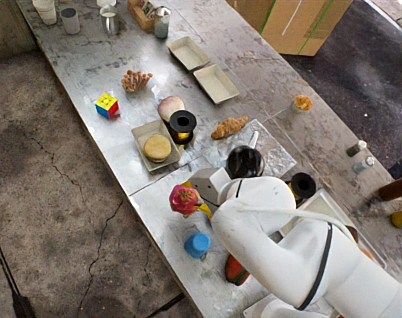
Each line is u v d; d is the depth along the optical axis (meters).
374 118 2.415
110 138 0.919
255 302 0.765
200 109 1.026
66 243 1.582
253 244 0.330
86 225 1.646
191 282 0.764
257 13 2.154
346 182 0.988
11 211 1.606
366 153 1.062
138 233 1.676
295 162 0.990
